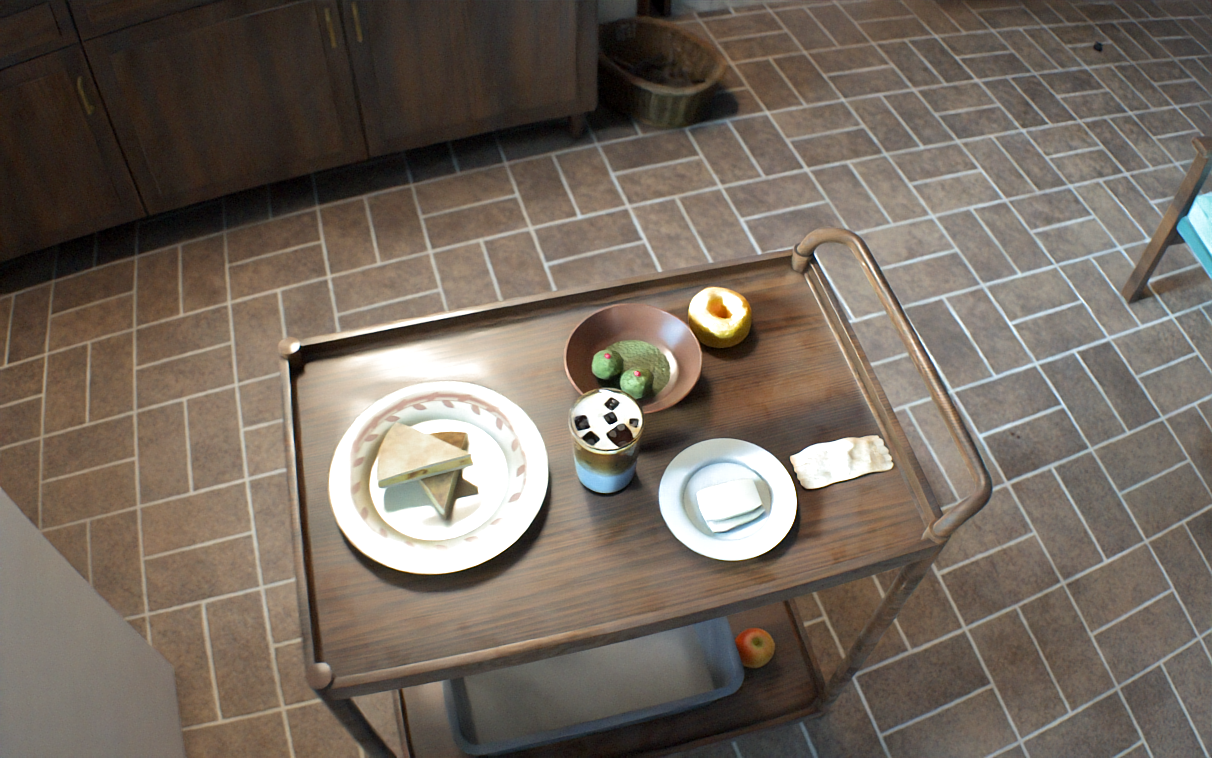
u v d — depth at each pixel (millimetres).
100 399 2093
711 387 1198
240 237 2424
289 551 1876
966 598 1833
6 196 2060
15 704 997
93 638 1340
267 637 1758
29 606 1135
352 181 2557
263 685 1695
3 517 1129
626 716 1440
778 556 1055
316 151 2344
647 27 2793
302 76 2158
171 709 1607
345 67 2189
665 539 1068
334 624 993
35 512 1895
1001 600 1828
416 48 2213
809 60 2948
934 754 1632
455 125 2442
